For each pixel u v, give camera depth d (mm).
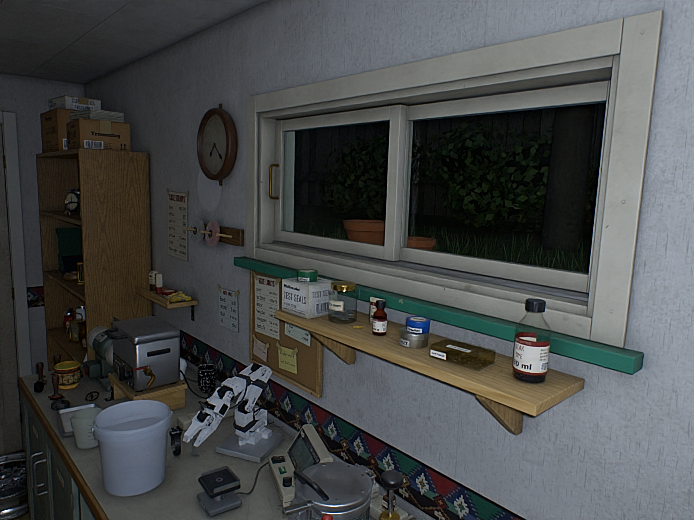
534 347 868
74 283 2599
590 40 855
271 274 1588
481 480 1102
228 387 1454
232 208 1832
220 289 1940
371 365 1339
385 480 973
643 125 804
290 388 1635
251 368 1547
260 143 1669
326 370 1486
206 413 1393
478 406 1093
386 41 1215
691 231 776
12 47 2240
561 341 897
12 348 3012
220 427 1680
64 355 3051
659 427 829
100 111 2342
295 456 1395
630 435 864
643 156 807
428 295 1160
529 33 946
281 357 1640
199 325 2112
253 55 1655
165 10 1690
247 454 1487
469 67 1035
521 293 1005
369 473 1097
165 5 1642
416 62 1137
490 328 1004
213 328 2017
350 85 1304
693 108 762
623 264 841
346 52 1323
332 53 1364
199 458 1487
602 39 840
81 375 2059
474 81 1046
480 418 1092
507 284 1073
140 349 1694
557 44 897
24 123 2905
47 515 1797
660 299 814
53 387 1849
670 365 811
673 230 794
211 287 2004
